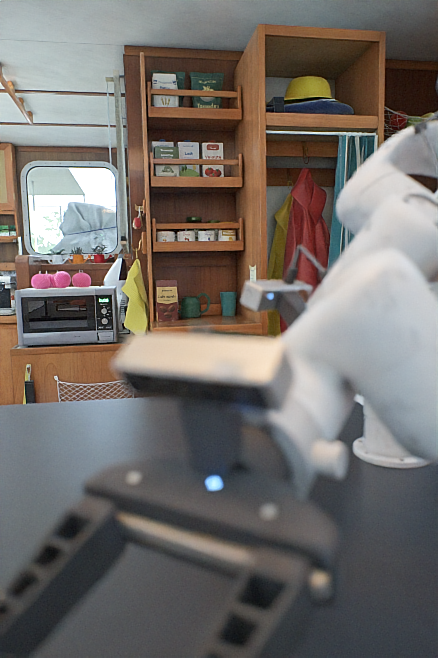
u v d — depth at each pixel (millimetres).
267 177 2252
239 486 248
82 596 240
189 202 2228
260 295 506
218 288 2294
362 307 293
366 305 292
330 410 315
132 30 1977
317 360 326
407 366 293
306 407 299
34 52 2156
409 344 291
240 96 2027
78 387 2294
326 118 1838
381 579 493
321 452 282
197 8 1820
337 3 1805
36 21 1889
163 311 2050
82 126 3261
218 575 505
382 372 300
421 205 428
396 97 2335
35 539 580
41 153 3789
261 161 1813
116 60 2258
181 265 2248
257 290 507
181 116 1995
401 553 536
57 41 2058
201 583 492
